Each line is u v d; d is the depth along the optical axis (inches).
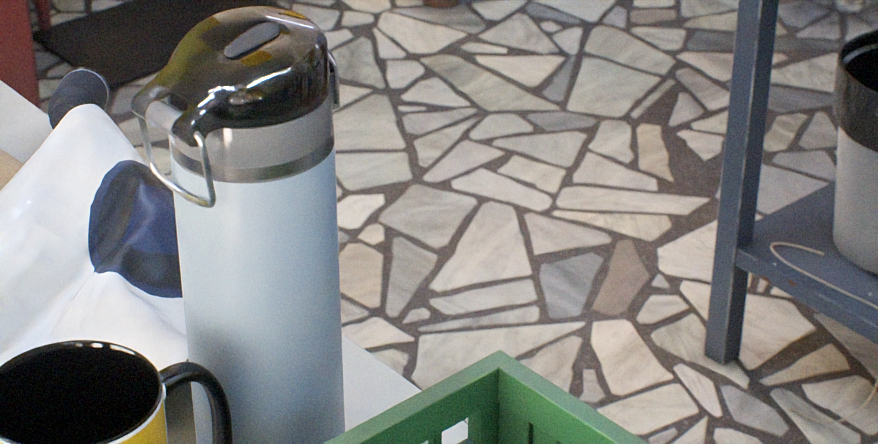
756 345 93.63
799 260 87.56
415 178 108.16
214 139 32.85
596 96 117.20
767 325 95.18
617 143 111.89
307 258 34.52
